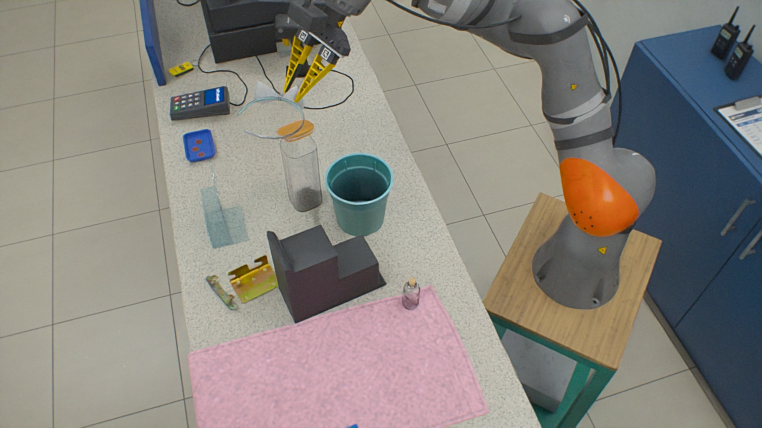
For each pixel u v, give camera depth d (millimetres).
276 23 1809
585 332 1644
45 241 2682
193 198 1655
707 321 2173
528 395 2098
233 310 1452
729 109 1978
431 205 1651
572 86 1320
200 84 1932
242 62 1999
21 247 2661
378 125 1831
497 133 3118
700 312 2198
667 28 2539
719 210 1989
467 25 1254
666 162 2187
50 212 2779
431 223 1614
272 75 1962
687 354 2398
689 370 2358
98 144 3038
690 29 2416
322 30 1233
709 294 2130
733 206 1925
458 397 1327
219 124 1825
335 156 1753
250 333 1417
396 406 1313
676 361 2380
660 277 2380
